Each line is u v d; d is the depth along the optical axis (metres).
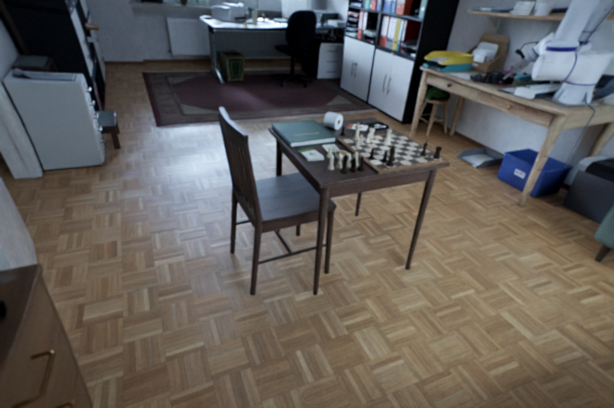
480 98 3.069
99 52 5.036
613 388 1.666
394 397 1.521
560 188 3.201
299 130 1.991
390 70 4.422
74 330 1.712
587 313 1.999
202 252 2.210
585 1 2.370
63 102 2.738
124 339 1.680
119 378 1.529
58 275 1.995
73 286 1.933
